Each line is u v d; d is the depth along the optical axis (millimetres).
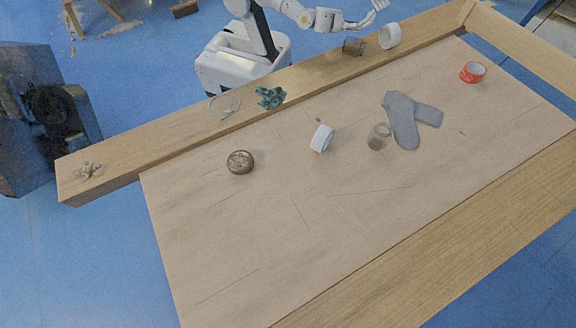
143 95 1976
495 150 948
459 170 911
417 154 947
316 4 2526
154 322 1240
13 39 2353
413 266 732
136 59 2182
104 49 2256
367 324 666
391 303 688
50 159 1418
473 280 711
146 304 1279
